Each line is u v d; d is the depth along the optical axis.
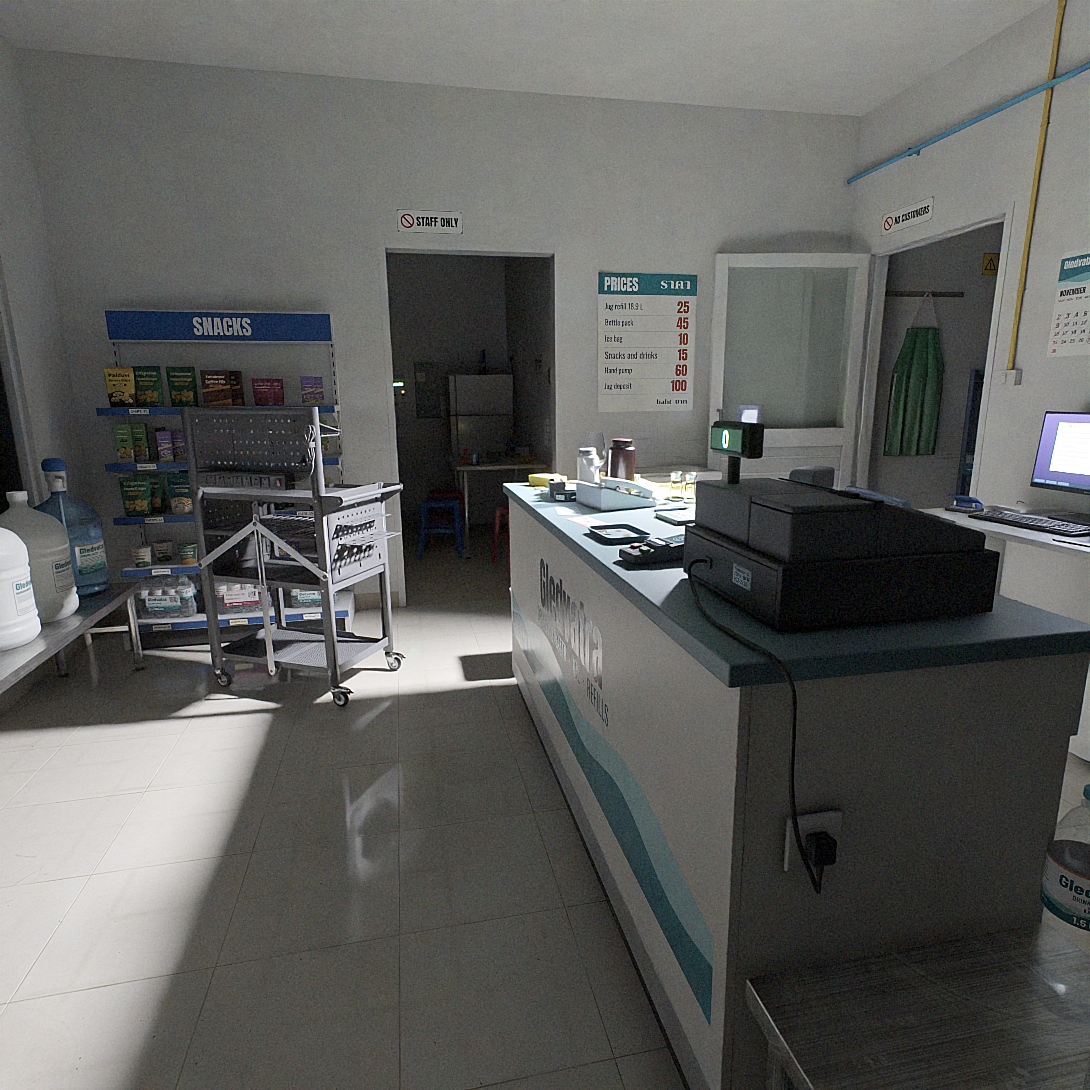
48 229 3.430
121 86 3.371
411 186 3.722
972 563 1.052
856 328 4.174
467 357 6.958
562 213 3.911
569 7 2.944
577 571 1.762
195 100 3.444
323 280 3.728
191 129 3.465
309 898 1.759
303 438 2.636
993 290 4.574
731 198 4.091
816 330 4.375
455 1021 1.409
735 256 4.011
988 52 3.281
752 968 1.031
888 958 1.032
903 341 4.517
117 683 3.111
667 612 1.121
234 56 3.338
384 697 2.924
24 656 2.295
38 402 3.246
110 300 3.545
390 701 2.885
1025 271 3.128
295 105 3.535
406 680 3.097
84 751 2.514
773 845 0.992
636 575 1.354
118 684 3.100
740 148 4.042
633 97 3.830
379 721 2.708
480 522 6.693
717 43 3.262
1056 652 1.012
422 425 7.005
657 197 4.001
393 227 3.745
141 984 1.513
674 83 3.668
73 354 3.561
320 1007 1.447
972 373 4.645
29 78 3.294
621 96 3.815
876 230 4.071
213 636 3.001
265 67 3.448
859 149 4.182
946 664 0.976
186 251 3.569
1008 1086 0.845
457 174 3.757
